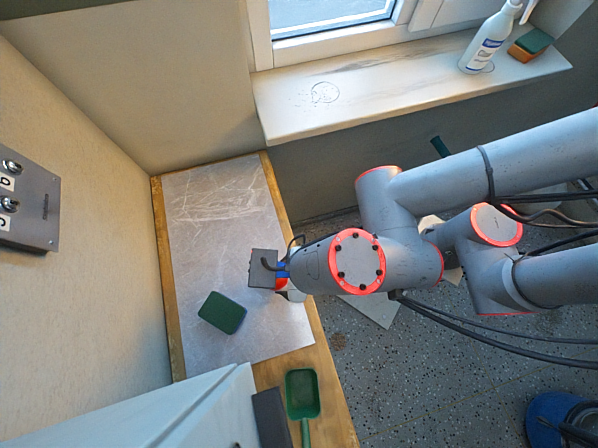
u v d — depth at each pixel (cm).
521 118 106.0
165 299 57.8
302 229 149.4
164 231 63.8
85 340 34.1
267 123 57.8
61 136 40.4
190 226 63.9
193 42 42.3
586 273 35.4
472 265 55.3
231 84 51.5
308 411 48.7
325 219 151.1
